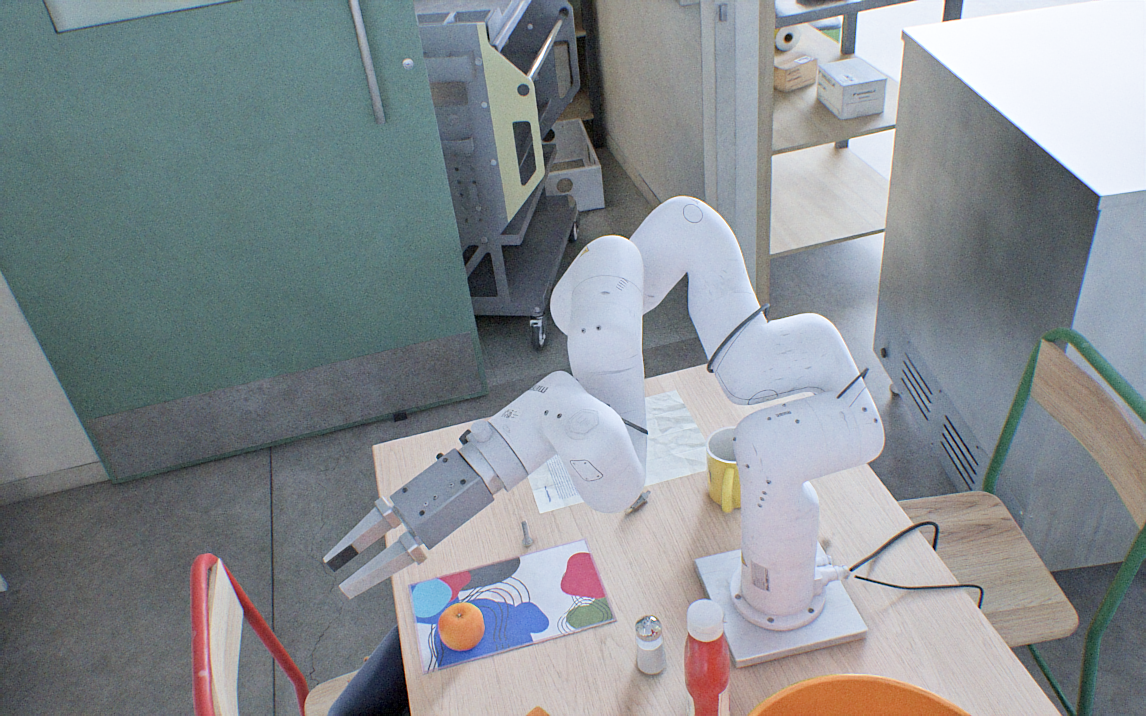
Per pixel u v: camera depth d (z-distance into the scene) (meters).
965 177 2.040
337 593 2.409
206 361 2.668
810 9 2.698
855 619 1.271
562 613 1.353
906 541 1.389
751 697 1.217
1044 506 1.976
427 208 2.571
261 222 2.482
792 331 1.180
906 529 1.398
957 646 1.243
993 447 2.090
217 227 2.461
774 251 3.152
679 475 1.546
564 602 1.368
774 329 1.185
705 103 2.729
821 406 1.137
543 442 1.041
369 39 2.293
